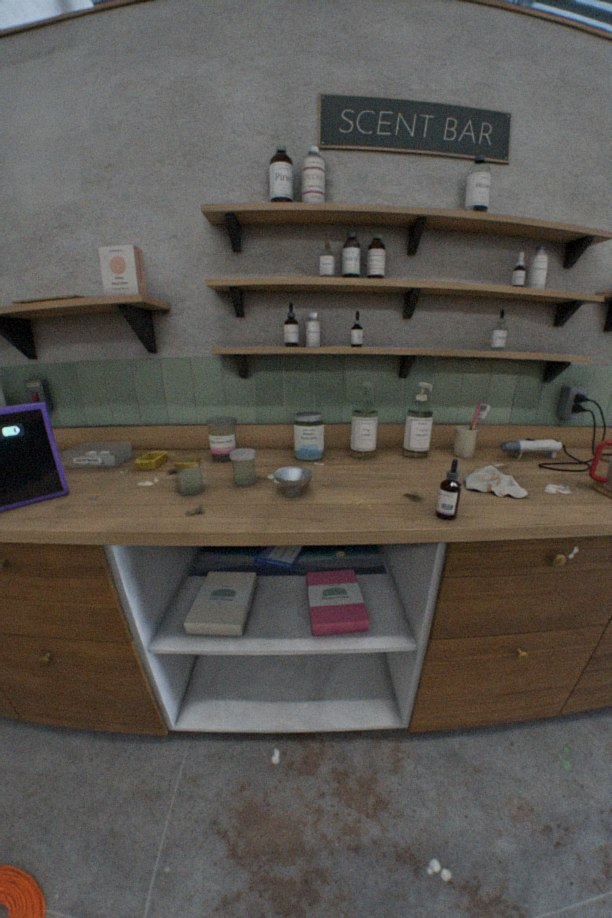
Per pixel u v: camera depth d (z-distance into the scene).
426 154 0.898
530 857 0.704
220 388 1.139
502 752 0.992
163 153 0.869
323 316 1.068
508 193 0.940
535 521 0.688
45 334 1.044
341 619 0.913
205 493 0.822
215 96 0.816
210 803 0.860
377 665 1.214
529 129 0.866
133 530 0.645
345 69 0.802
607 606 0.818
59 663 0.827
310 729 0.989
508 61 0.785
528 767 0.938
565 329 1.102
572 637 0.855
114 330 1.054
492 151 0.887
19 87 0.734
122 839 0.741
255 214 0.880
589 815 0.776
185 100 0.815
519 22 0.730
